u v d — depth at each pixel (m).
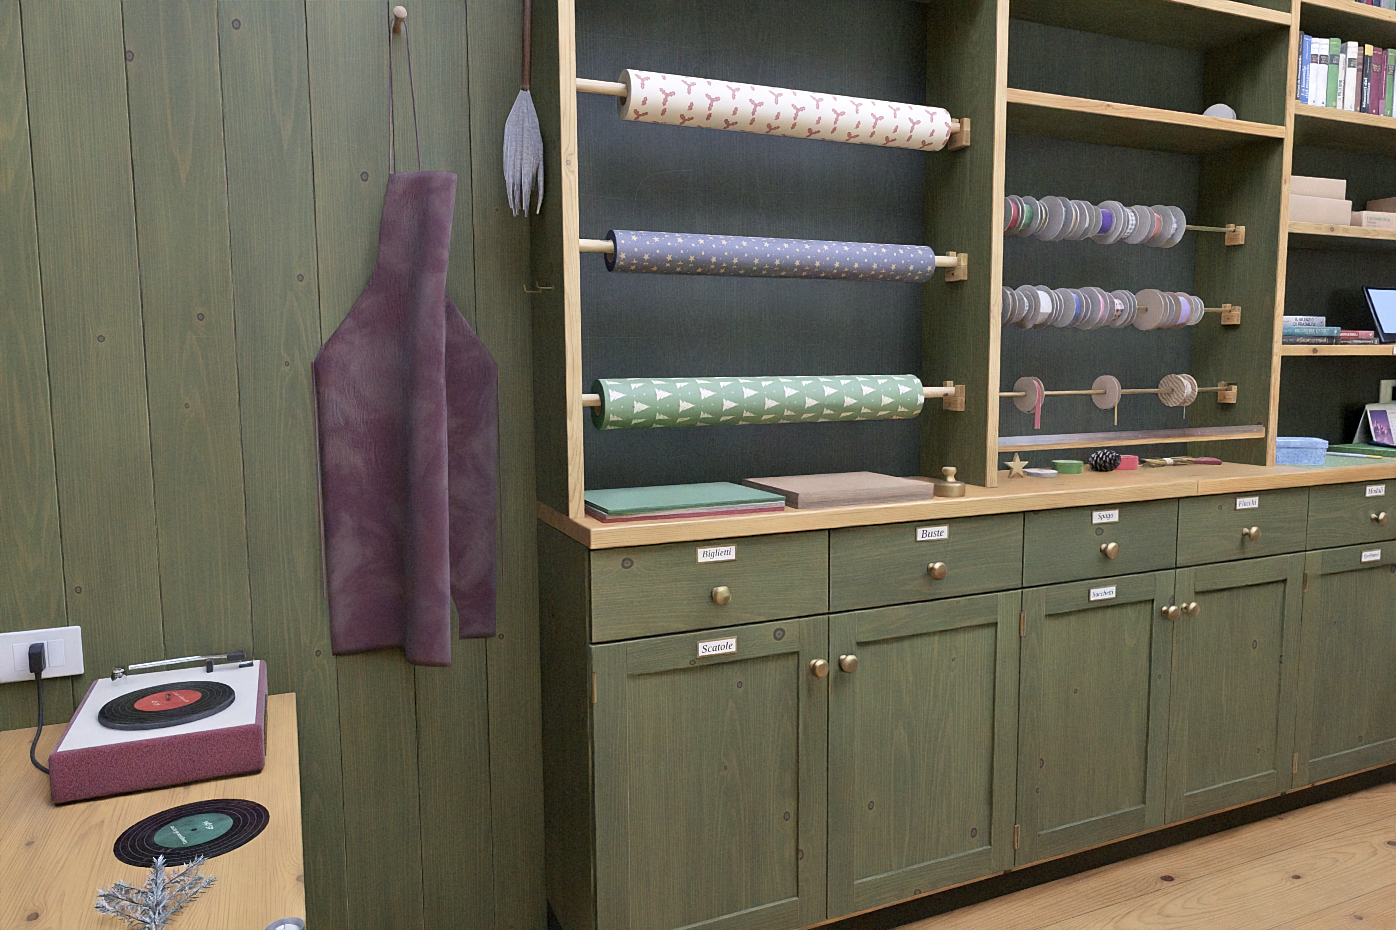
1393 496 2.404
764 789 1.736
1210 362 2.483
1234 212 2.400
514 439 1.832
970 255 2.013
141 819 1.230
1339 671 2.393
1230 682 2.229
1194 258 2.507
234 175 1.599
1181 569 2.116
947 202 2.073
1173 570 2.106
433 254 1.608
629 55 1.841
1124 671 2.084
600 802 1.598
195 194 1.578
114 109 1.522
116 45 1.516
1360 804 2.483
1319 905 2.025
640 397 1.731
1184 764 2.178
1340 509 2.323
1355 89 2.416
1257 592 2.239
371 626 1.742
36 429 1.519
